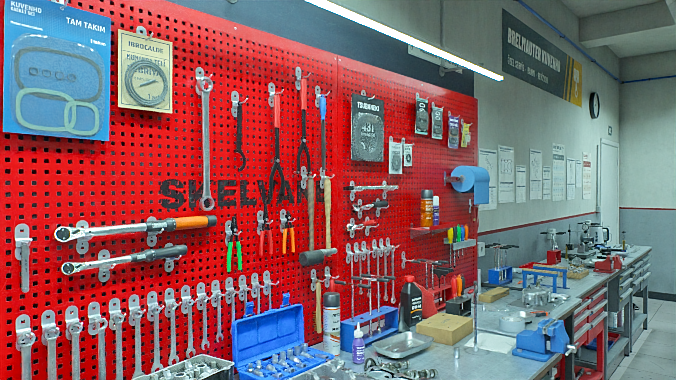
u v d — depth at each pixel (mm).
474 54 3114
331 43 2046
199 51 1514
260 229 1706
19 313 1144
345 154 2067
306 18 1929
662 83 6298
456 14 2918
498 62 3413
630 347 4359
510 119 3593
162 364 1425
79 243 1244
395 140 2359
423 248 2570
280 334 1735
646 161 6424
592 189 5508
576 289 3010
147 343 1389
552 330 1719
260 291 1756
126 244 1340
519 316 2263
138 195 1365
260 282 1755
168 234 1437
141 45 1338
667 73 6261
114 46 1311
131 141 1349
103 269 1286
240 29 1636
